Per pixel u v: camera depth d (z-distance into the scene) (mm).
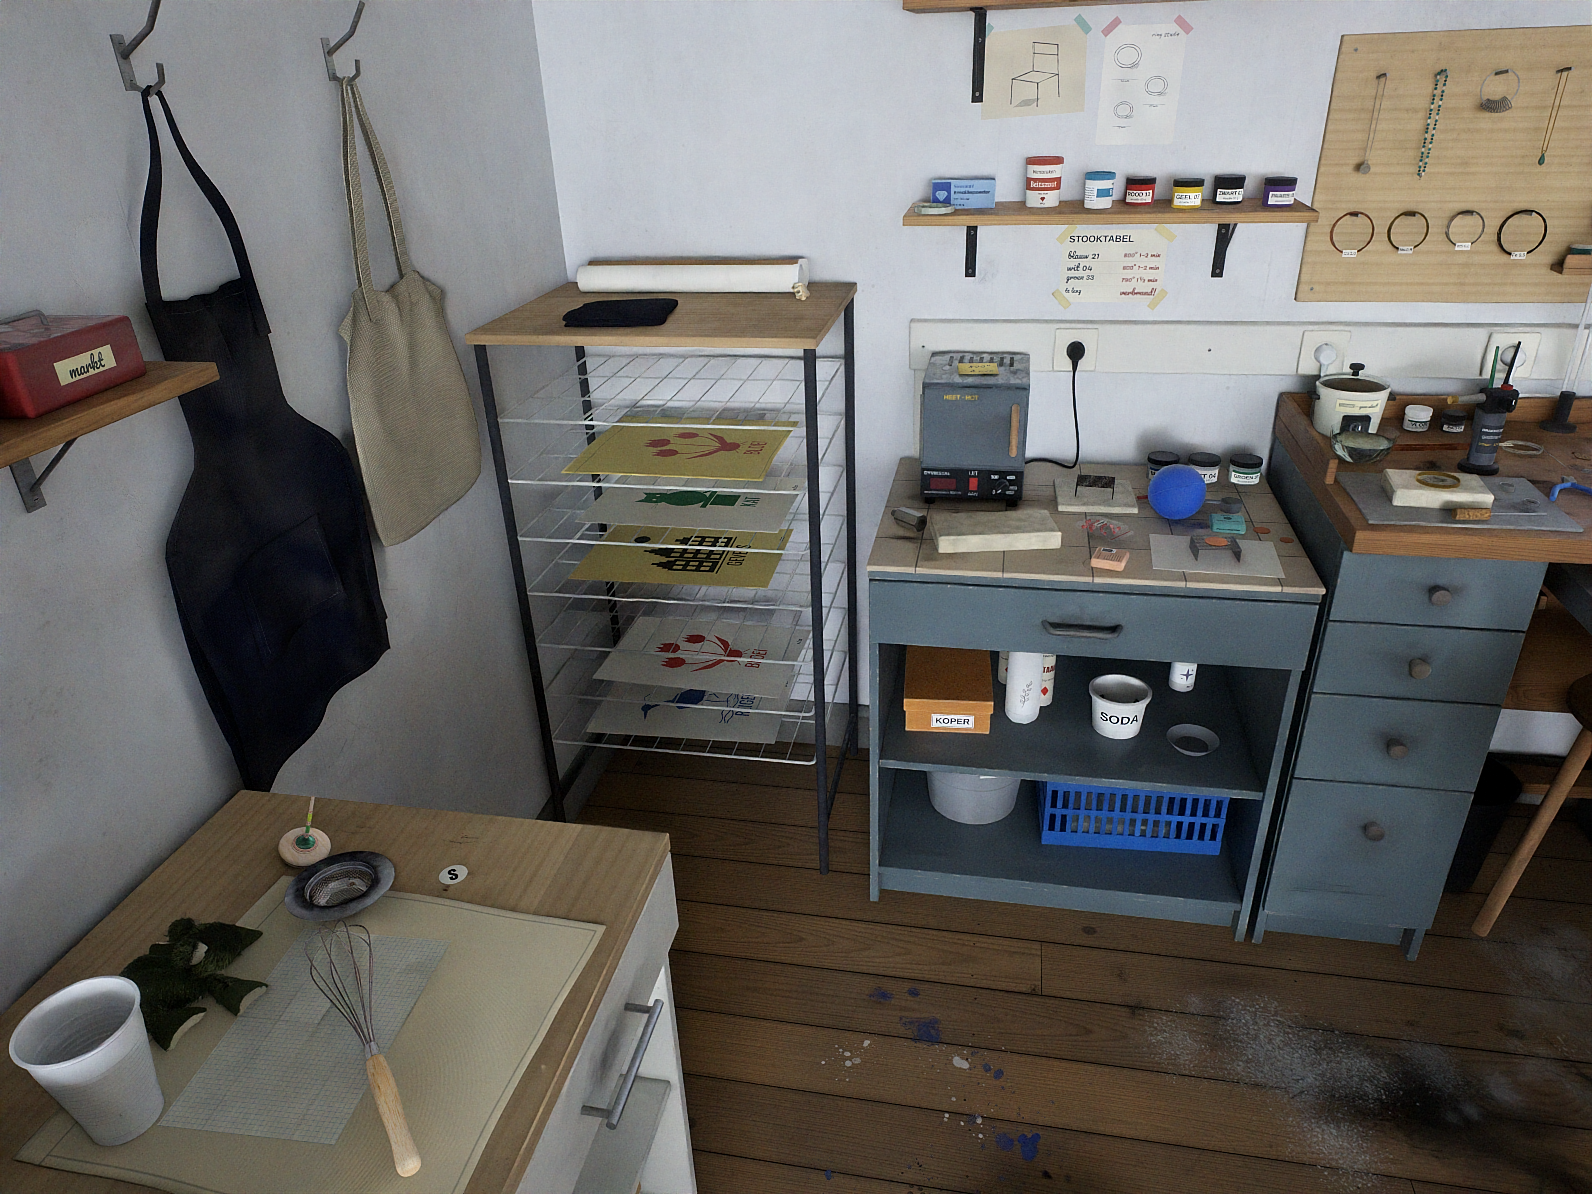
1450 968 2033
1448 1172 1669
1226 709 2205
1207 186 2016
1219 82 1935
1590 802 2346
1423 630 1725
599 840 1257
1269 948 2093
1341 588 1719
